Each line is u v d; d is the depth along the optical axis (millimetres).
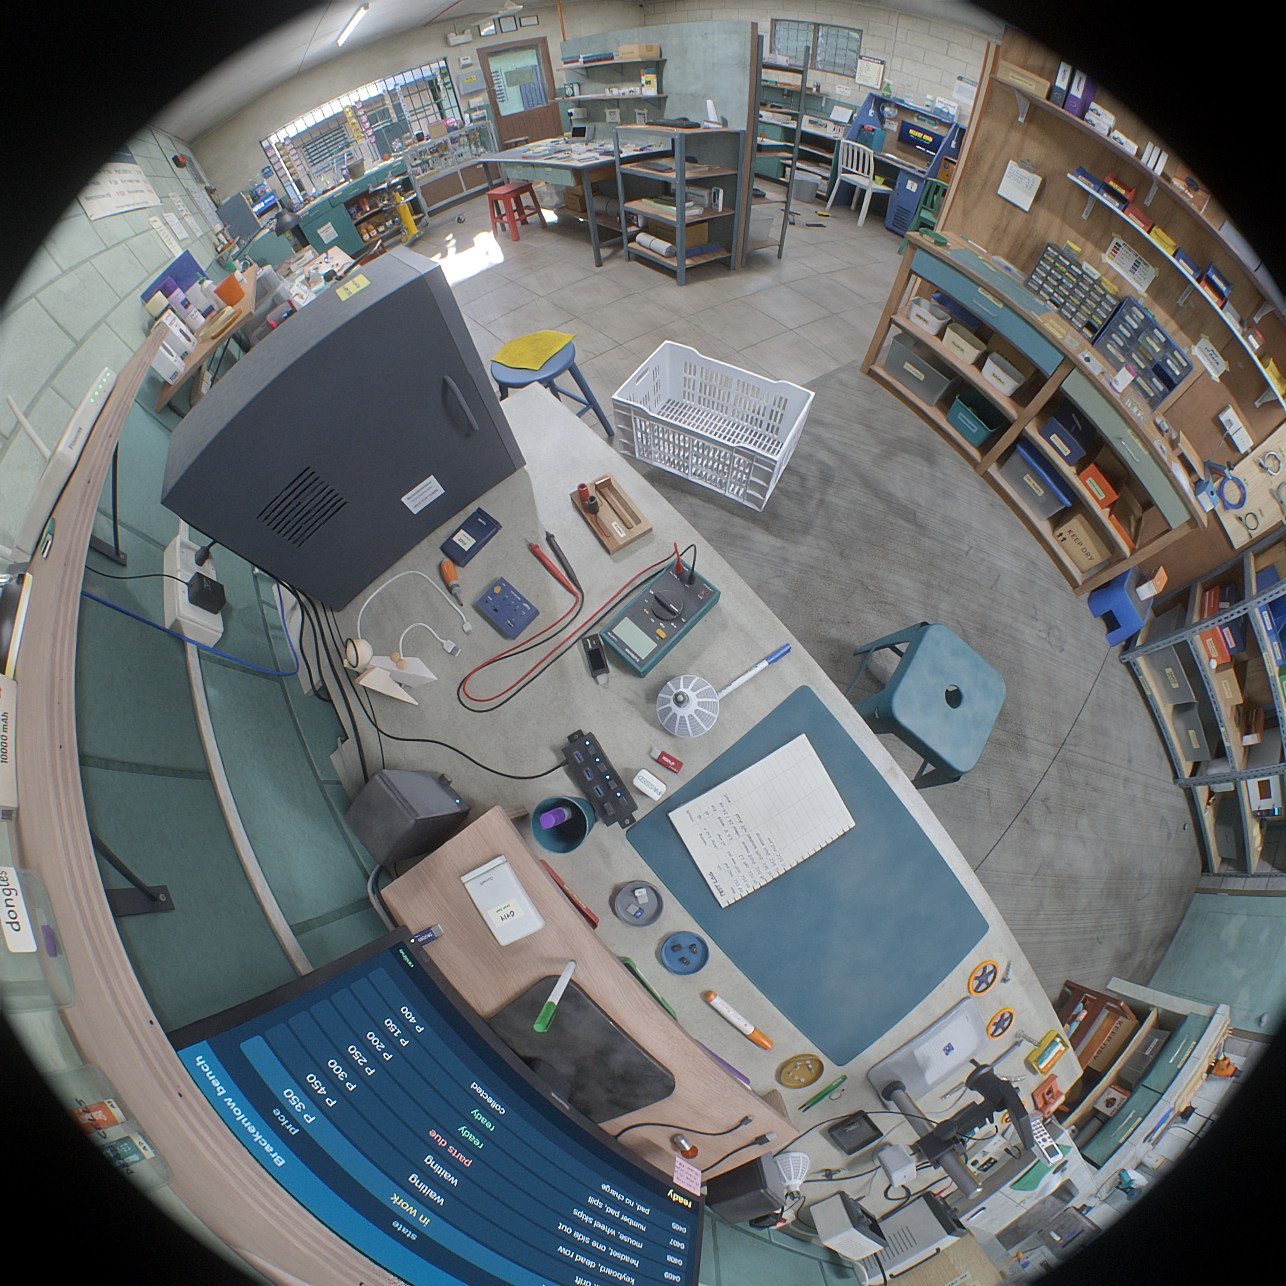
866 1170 342
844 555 1435
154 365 337
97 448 103
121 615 267
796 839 521
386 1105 169
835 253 2055
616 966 410
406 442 490
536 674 606
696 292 1890
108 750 193
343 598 625
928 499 1484
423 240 2511
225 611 501
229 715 413
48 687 57
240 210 1022
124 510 301
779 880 517
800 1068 435
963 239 947
